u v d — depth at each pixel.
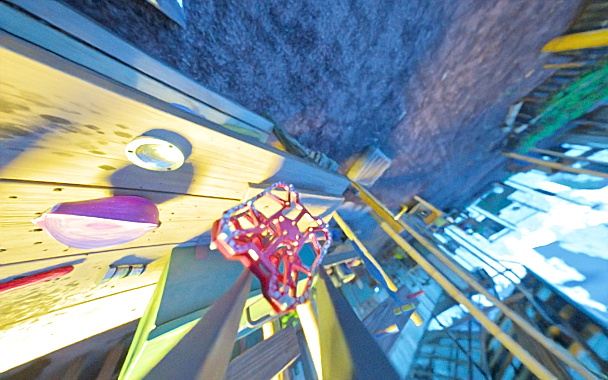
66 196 0.219
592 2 1.914
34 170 0.197
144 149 0.211
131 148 0.204
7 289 0.249
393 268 5.839
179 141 0.228
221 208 0.333
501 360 5.684
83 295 0.316
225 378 0.407
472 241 17.198
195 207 0.303
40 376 1.476
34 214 0.220
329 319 0.099
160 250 0.328
